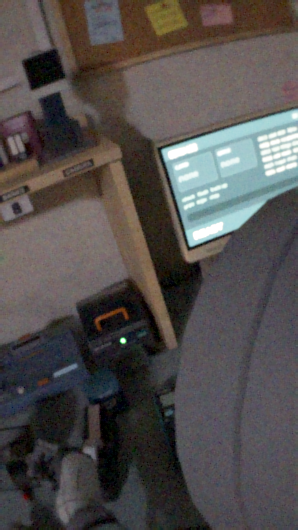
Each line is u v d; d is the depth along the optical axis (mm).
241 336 75
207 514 87
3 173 664
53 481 579
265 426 66
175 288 1063
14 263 982
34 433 779
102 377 745
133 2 798
